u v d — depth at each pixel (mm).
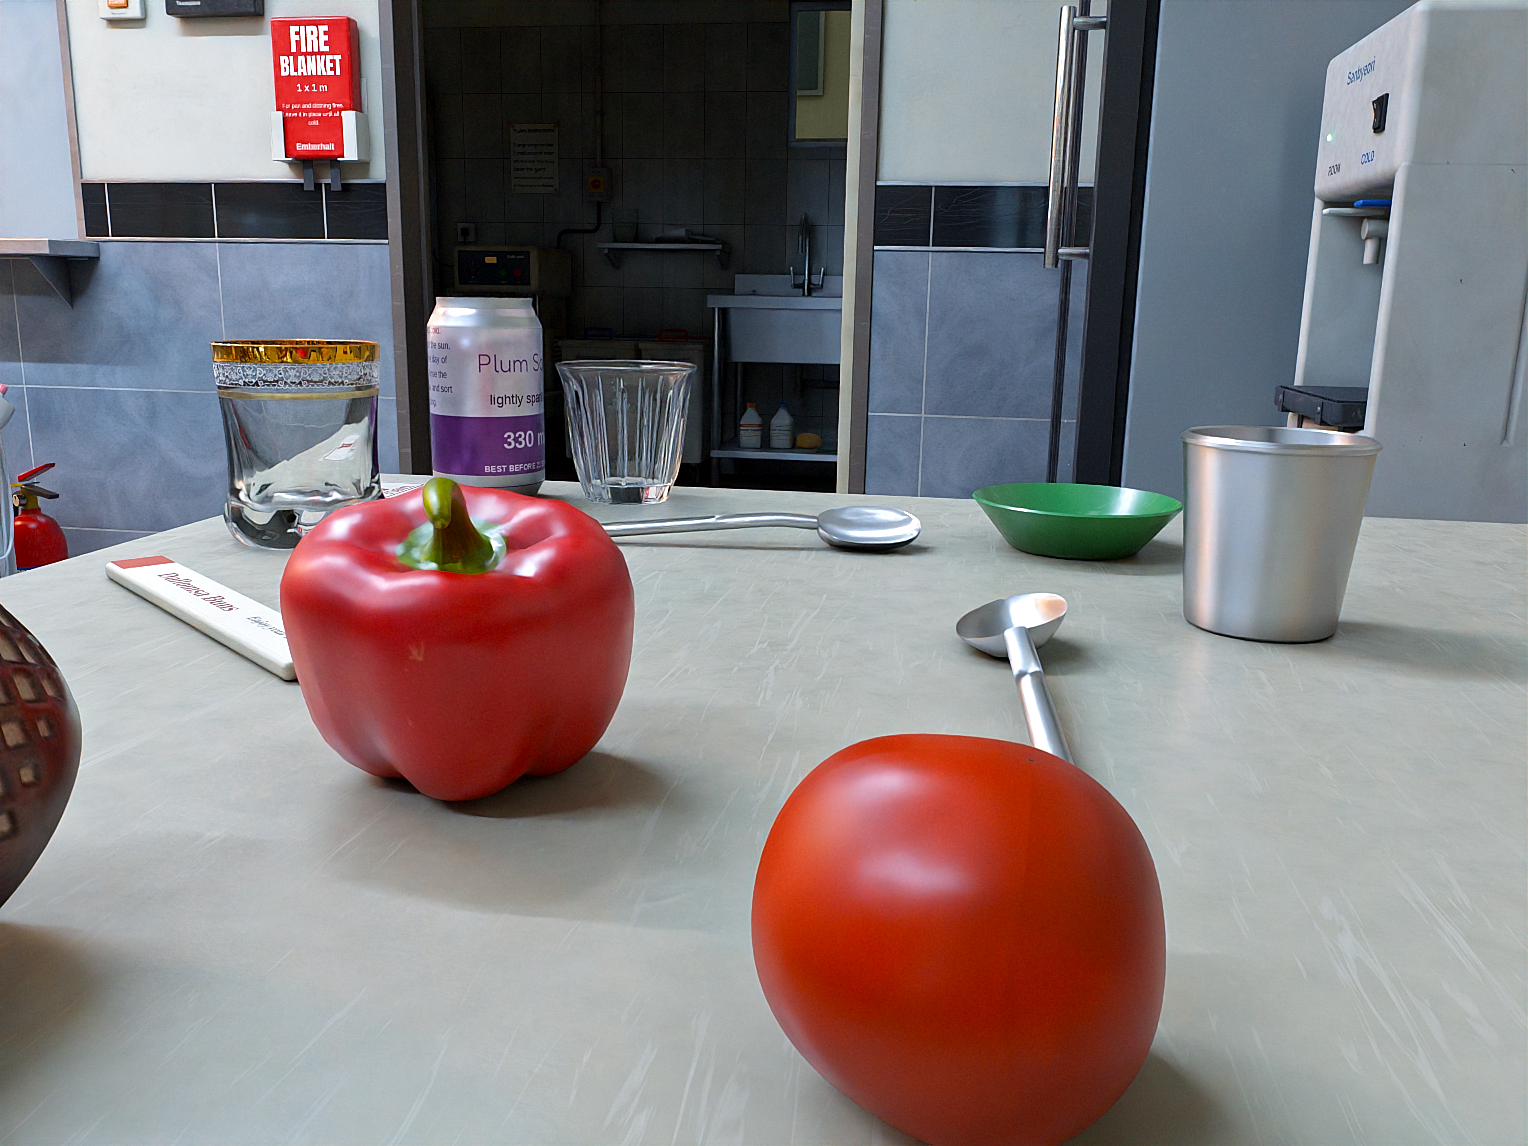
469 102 5929
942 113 2310
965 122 2307
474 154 5980
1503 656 443
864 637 451
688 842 279
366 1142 178
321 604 271
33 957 225
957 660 425
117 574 505
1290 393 1463
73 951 228
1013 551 613
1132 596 523
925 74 2300
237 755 325
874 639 449
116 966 223
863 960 164
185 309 2632
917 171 2340
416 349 2614
